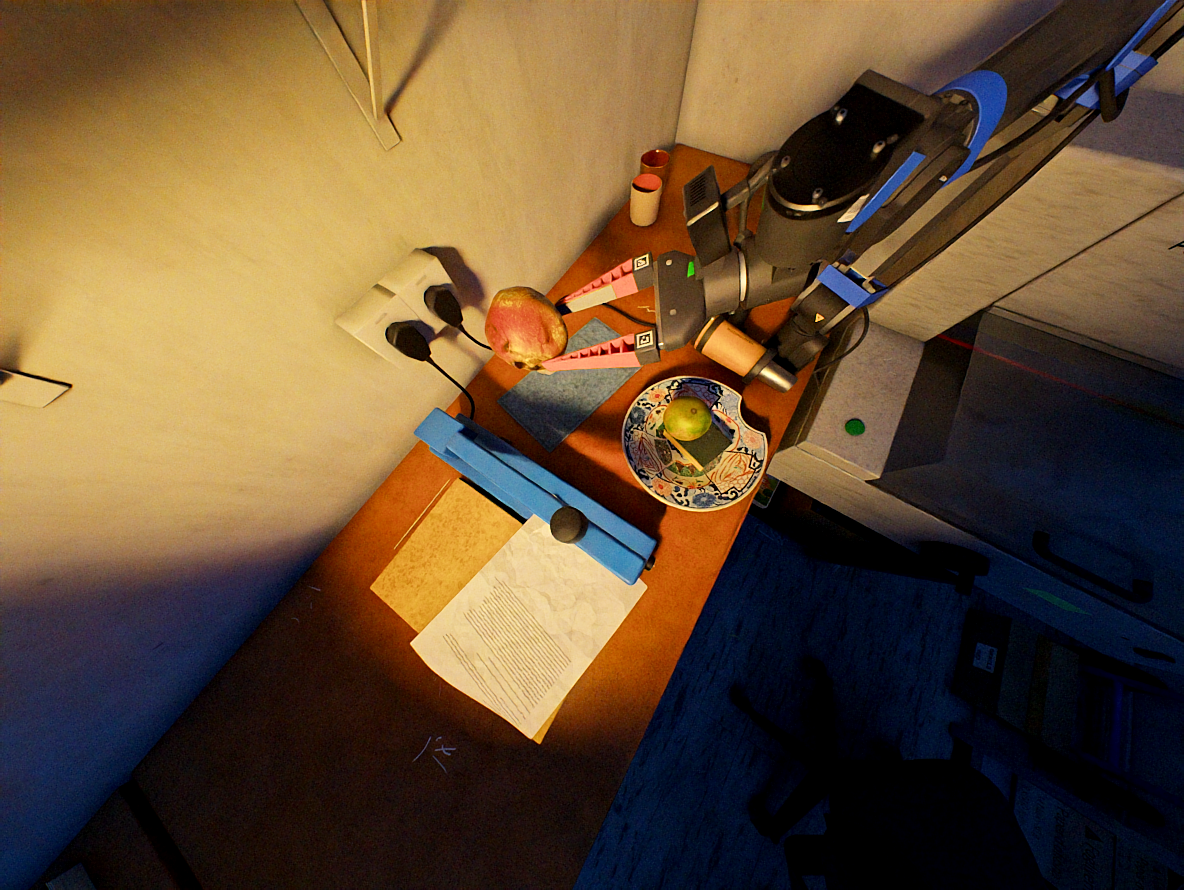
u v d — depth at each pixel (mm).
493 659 358
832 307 433
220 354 282
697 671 1135
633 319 616
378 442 492
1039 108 258
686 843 976
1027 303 412
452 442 404
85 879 365
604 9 441
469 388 586
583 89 482
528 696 343
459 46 317
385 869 356
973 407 498
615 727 392
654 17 534
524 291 281
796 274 207
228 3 200
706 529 471
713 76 694
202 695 429
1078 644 1103
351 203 307
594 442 533
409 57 289
